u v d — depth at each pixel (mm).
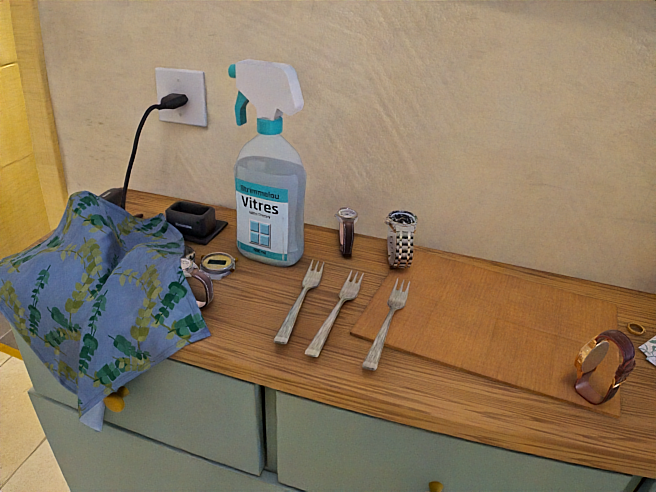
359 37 654
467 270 696
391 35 641
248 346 548
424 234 762
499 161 676
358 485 572
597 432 462
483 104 648
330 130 729
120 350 565
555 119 628
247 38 699
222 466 641
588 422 473
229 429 593
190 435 626
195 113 770
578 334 586
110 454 721
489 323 597
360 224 787
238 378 546
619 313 632
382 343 530
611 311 628
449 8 604
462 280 674
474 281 673
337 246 740
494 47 610
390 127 700
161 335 549
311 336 568
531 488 495
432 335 574
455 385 513
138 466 710
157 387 597
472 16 600
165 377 582
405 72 658
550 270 727
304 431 552
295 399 531
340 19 650
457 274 686
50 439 768
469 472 508
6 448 1265
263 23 682
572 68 592
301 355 541
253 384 541
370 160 732
